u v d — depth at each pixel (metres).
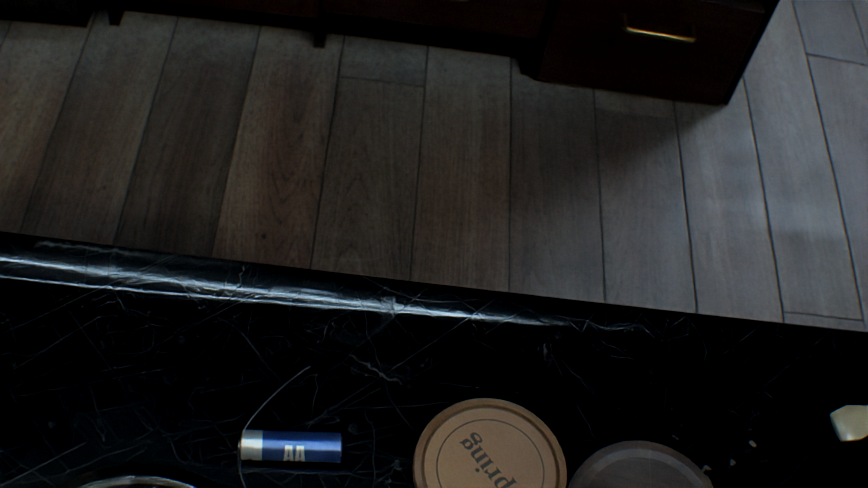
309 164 1.670
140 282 0.549
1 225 1.525
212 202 1.604
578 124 1.800
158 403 0.511
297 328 0.547
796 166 1.821
